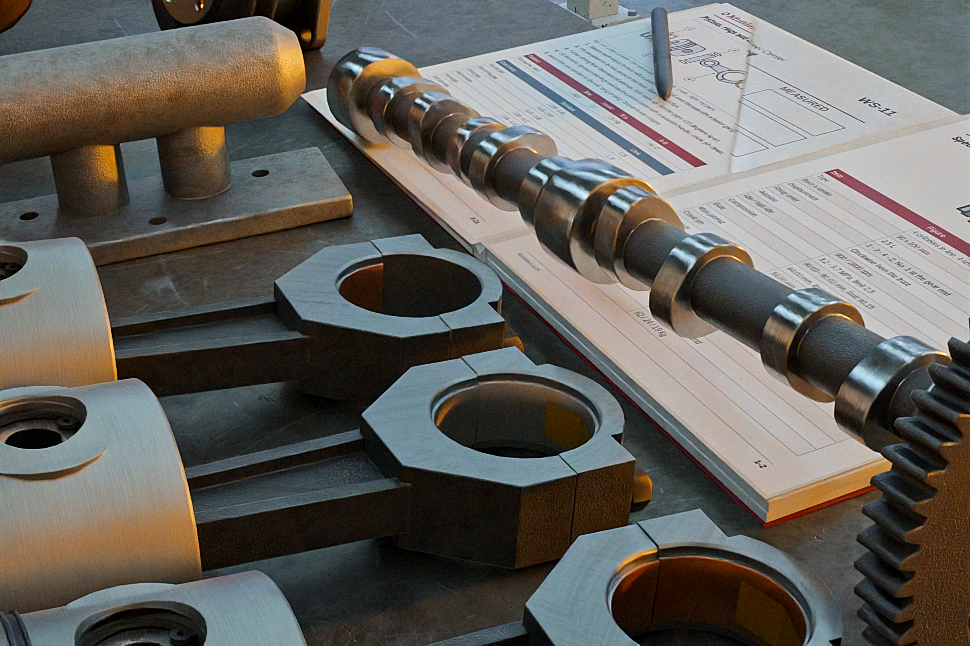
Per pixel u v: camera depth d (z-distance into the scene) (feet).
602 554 1.488
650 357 1.964
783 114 2.653
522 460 1.634
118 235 2.335
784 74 2.814
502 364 1.819
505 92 2.801
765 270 2.150
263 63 2.351
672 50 2.949
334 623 1.606
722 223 2.282
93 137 2.318
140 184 2.493
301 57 2.396
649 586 1.516
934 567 1.274
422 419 1.696
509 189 2.157
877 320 2.017
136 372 1.830
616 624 1.394
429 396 1.743
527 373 1.808
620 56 2.934
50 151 2.318
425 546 1.647
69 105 2.273
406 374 1.786
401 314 2.123
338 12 3.319
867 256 2.172
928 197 2.325
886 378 1.517
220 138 2.422
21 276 1.723
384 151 2.595
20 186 2.605
